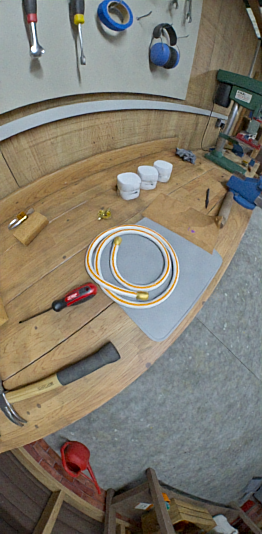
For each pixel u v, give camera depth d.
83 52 0.182
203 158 0.959
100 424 0.581
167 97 0.493
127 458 0.389
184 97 0.511
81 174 0.537
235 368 0.787
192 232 0.417
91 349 0.248
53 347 0.244
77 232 0.405
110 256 0.351
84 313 0.289
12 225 0.415
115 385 0.209
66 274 0.336
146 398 0.719
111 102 0.371
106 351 0.225
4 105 0.188
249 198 0.499
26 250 0.366
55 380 0.187
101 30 0.138
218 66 0.417
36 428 0.128
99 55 0.209
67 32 0.113
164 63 0.268
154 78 0.356
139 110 0.483
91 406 0.179
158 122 0.599
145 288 0.309
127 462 0.362
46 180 0.447
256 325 0.978
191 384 0.762
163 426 0.569
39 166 0.410
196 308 0.299
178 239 0.402
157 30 0.159
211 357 0.872
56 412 0.161
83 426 0.557
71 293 0.279
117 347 0.253
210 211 0.483
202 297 0.313
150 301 0.294
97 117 0.410
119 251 0.374
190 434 0.496
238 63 0.425
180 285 0.328
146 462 0.357
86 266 0.326
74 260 0.357
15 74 0.145
